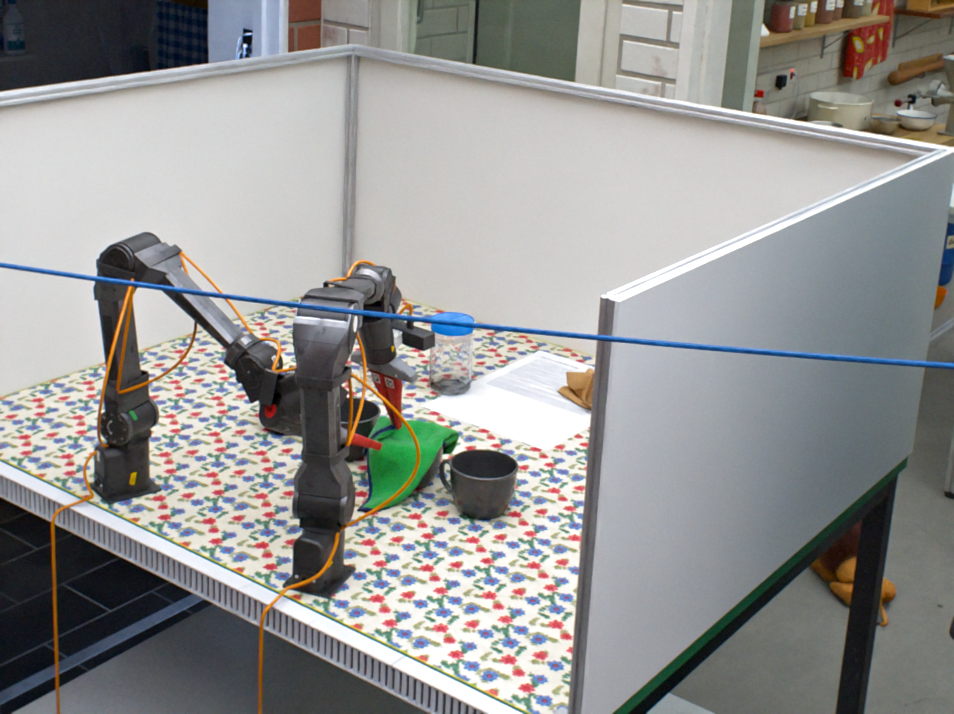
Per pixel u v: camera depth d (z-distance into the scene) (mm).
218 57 3618
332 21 3558
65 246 2772
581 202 3028
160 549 2209
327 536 2095
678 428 1838
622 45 3051
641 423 1748
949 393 5468
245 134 3102
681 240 2900
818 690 3538
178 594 3805
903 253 2408
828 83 6109
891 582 3950
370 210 3398
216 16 3592
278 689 3024
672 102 2827
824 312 2171
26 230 2690
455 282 3284
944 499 4592
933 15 6319
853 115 5699
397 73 3261
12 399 2718
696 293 1795
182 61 5718
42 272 1115
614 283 3020
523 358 3055
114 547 2279
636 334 1687
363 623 2031
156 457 2508
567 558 2239
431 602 2094
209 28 3617
